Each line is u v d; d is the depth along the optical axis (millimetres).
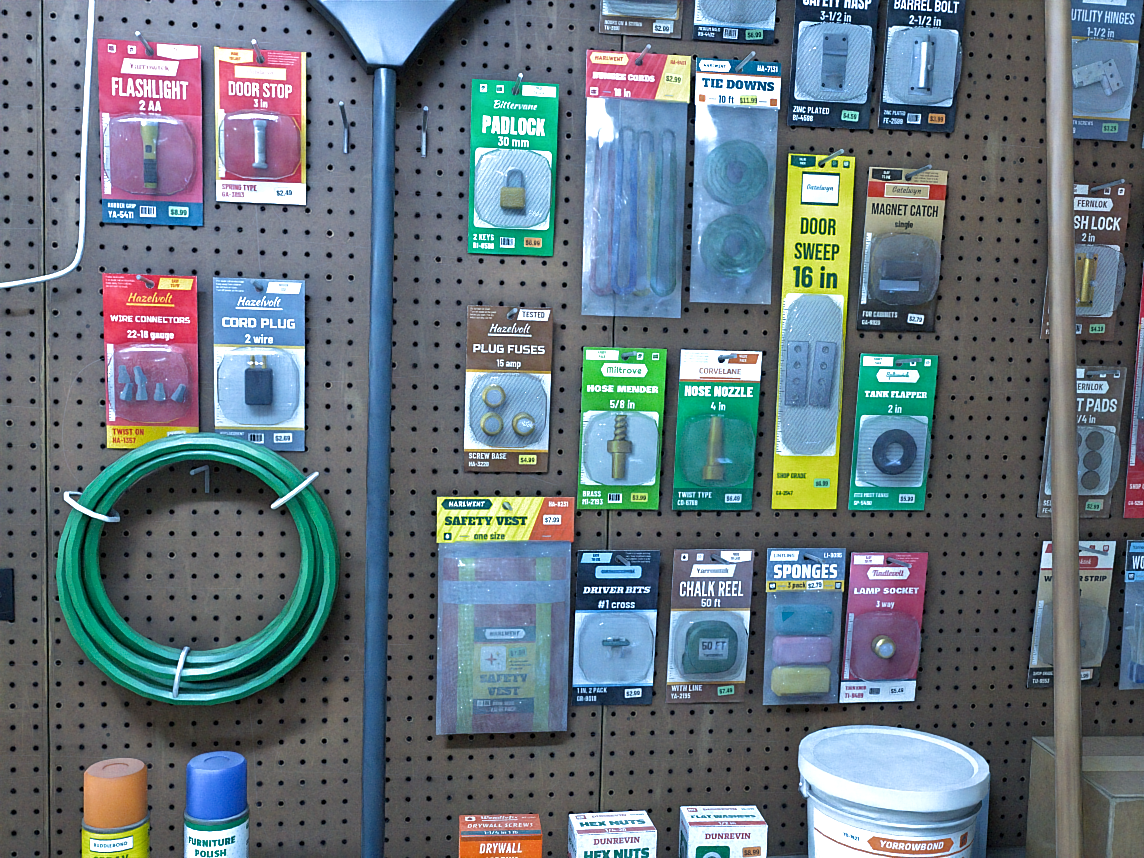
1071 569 1274
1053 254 1298
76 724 1353
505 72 1365
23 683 1340
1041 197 1478
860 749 1359
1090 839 1328
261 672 1348
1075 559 1276
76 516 1273
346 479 1376
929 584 1498
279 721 1388
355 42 1273
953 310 1472
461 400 1389
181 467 1347
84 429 1327
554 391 1405
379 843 1243
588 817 1308
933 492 1488
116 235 1315
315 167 1342
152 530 1348
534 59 1369
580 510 1421
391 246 1277
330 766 1401
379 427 1261
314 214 1346
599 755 1450
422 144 1354
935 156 1452
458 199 1369
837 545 1475
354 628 1392
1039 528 1514
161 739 1369
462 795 1428
